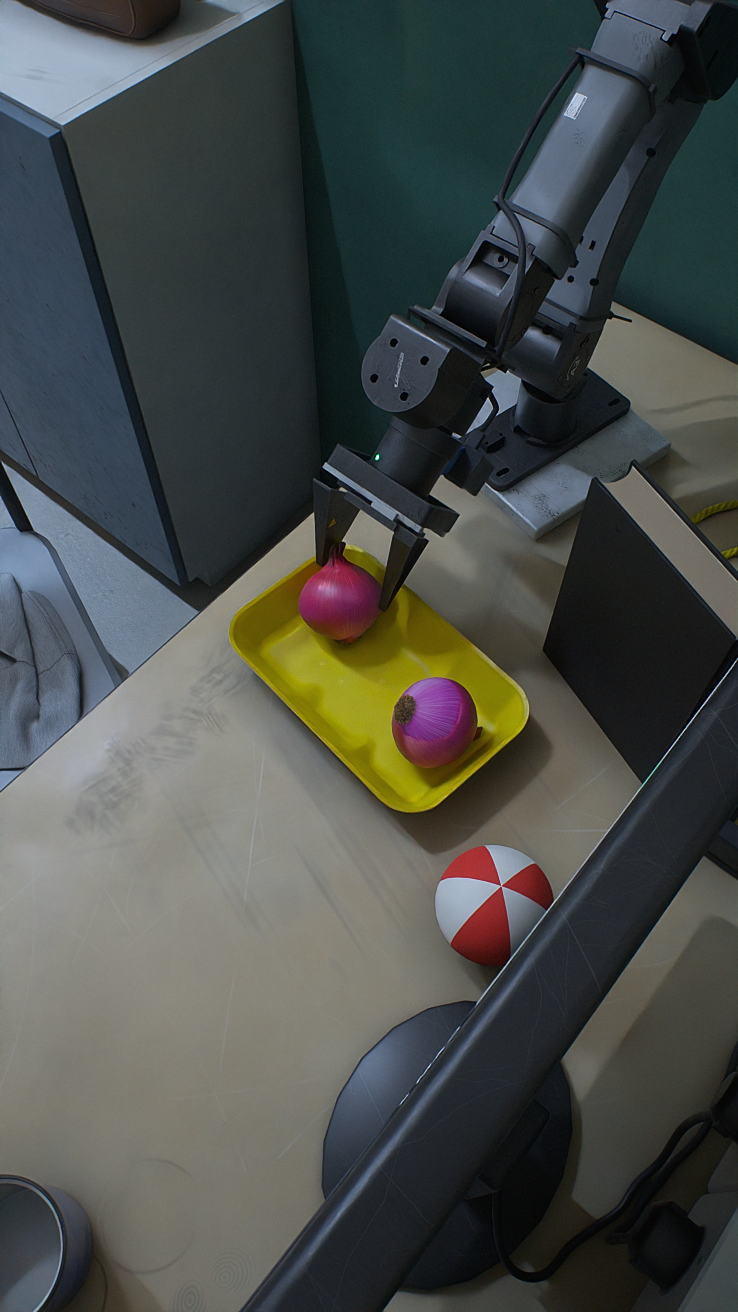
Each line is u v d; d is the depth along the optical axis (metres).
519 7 0.975
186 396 1.441
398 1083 0.681
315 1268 0.284
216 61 1.129
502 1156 0.490
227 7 1.147
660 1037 0.707
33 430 1.696
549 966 0.330
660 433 1.016
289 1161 0.666
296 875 0.772
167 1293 0.626
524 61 1.013
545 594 0.911
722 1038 0.707
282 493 1.826
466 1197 0.618
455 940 0.690
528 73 1.019
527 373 0.882
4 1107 0.684
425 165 1.200
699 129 0.938
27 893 0.764
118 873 0.773
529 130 0.703
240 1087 0.691
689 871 0.351
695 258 1.038
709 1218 0.497
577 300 0.831
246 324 1.455
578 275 0.827
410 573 0.923
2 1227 0.643
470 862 0.697
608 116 0.683
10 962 0.737
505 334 0.701
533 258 0.707
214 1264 0.634
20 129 1.043
